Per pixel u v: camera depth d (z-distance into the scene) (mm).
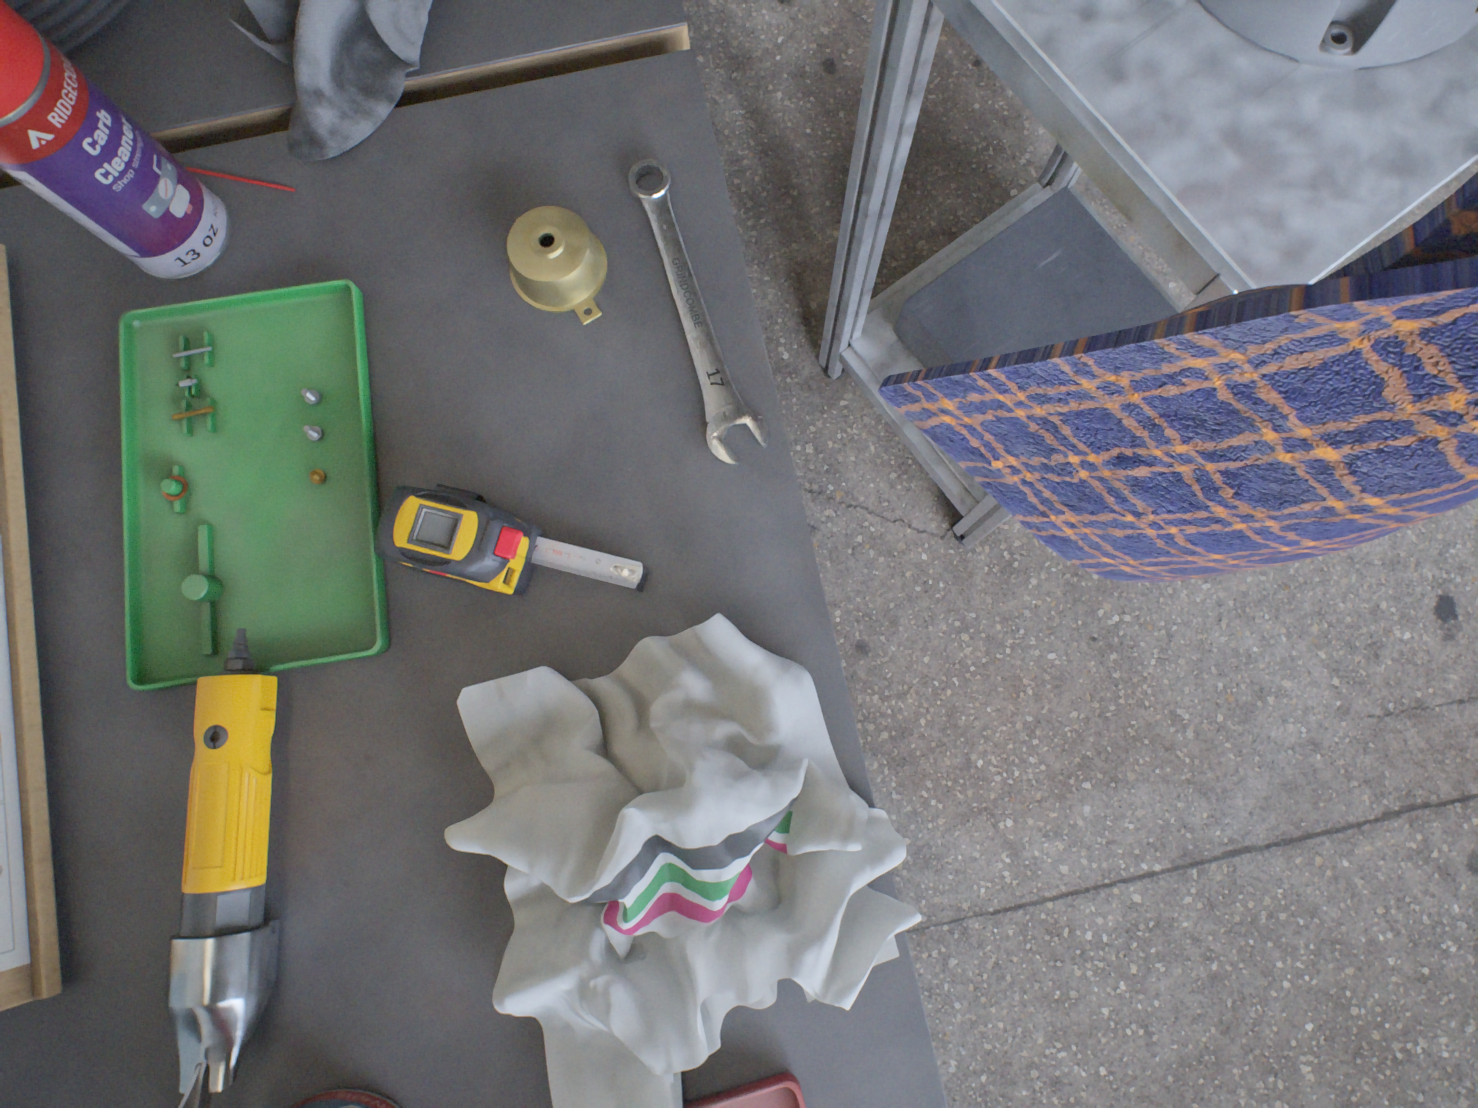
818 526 1481
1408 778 1406
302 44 598
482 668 569
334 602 573
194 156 634
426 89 659
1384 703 1427
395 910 543
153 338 605
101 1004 534
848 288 1188
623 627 573
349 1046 529
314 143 629
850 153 1604
